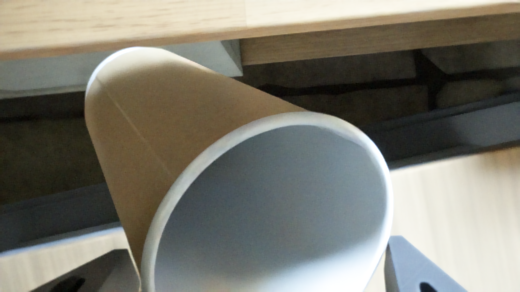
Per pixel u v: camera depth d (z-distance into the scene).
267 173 0.194
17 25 0.336
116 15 0.335
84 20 0.335
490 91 1.212
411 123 1.082
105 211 1.086
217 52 0.655
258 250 0.179
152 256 0.116
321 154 0.163
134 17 0.335
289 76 1.213
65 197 1.097
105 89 0.193
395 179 0.437
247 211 0.194
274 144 0.189
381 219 0.147
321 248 0.166
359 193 0.153
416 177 0.437
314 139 0.161
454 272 0.443
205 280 0.168
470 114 1.067
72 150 1.226
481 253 0.442
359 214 0.155
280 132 0.182
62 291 0.134
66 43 0.337
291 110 0.128
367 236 0.153
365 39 1.094
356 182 0.152
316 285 0.160
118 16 0.335
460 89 1.212
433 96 1.217
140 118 0.151
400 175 0.437
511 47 1.204
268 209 0.188
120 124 0.162
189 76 0.165
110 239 0.442
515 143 0.463
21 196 1.236
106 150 0.168
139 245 0.124
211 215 0.200
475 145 1.033
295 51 1.097
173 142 0.128
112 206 1.085
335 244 0.162
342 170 0.156
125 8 0.334
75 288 0.137
